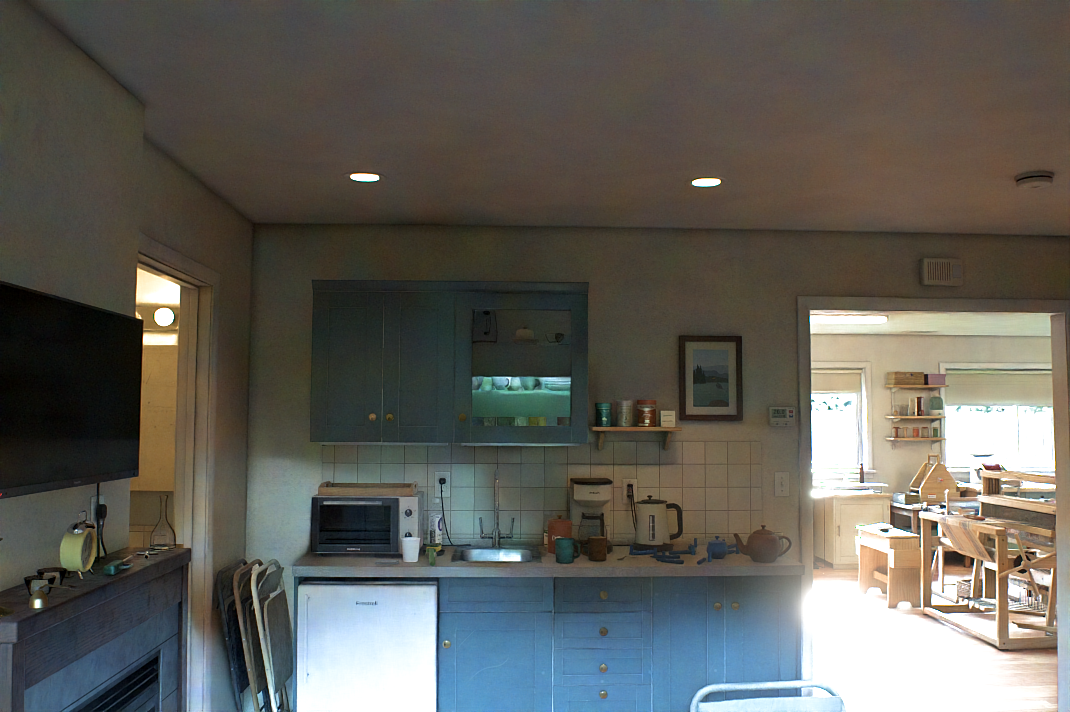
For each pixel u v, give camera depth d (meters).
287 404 4.121
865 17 1.972
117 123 2.375
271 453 4.103
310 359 4.140
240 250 3.960
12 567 1.861
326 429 3.814
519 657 3.542
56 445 1.929
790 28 2.038
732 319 4.229
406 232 4.197
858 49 2.148
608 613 3.560
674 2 1.917
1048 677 5.028
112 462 2.220
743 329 4.227
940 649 5.699
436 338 3.867
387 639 3.480
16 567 1.877
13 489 1.752
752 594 3.595
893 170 3.208
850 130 2.765
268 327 4.142
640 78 2.359
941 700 4.656
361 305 3.856
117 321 2.246
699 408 4.181
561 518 4.126
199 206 3.404
